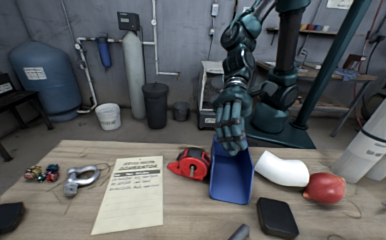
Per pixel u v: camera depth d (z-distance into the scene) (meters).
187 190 0.389
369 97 2.267
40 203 0.338
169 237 0.299
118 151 0.491
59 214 0.322
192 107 2.541
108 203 0.346
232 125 0.317
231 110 0.345
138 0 1.800
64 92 1.905
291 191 0.406
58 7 1.819
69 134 1.852
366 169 0.412
